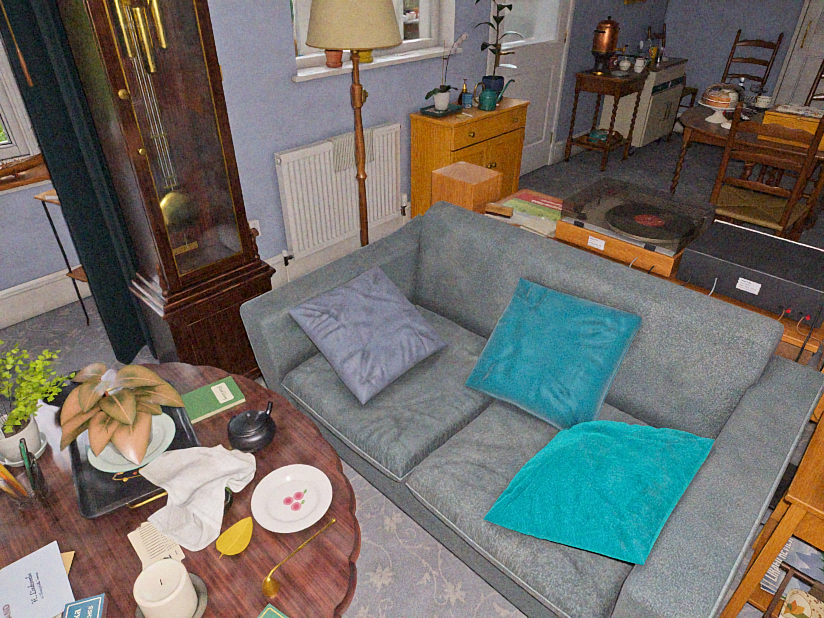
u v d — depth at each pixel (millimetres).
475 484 1391
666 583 965
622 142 4758
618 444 1230
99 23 1482
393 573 1655
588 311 1574
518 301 1698
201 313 2069
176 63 1905
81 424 1082
